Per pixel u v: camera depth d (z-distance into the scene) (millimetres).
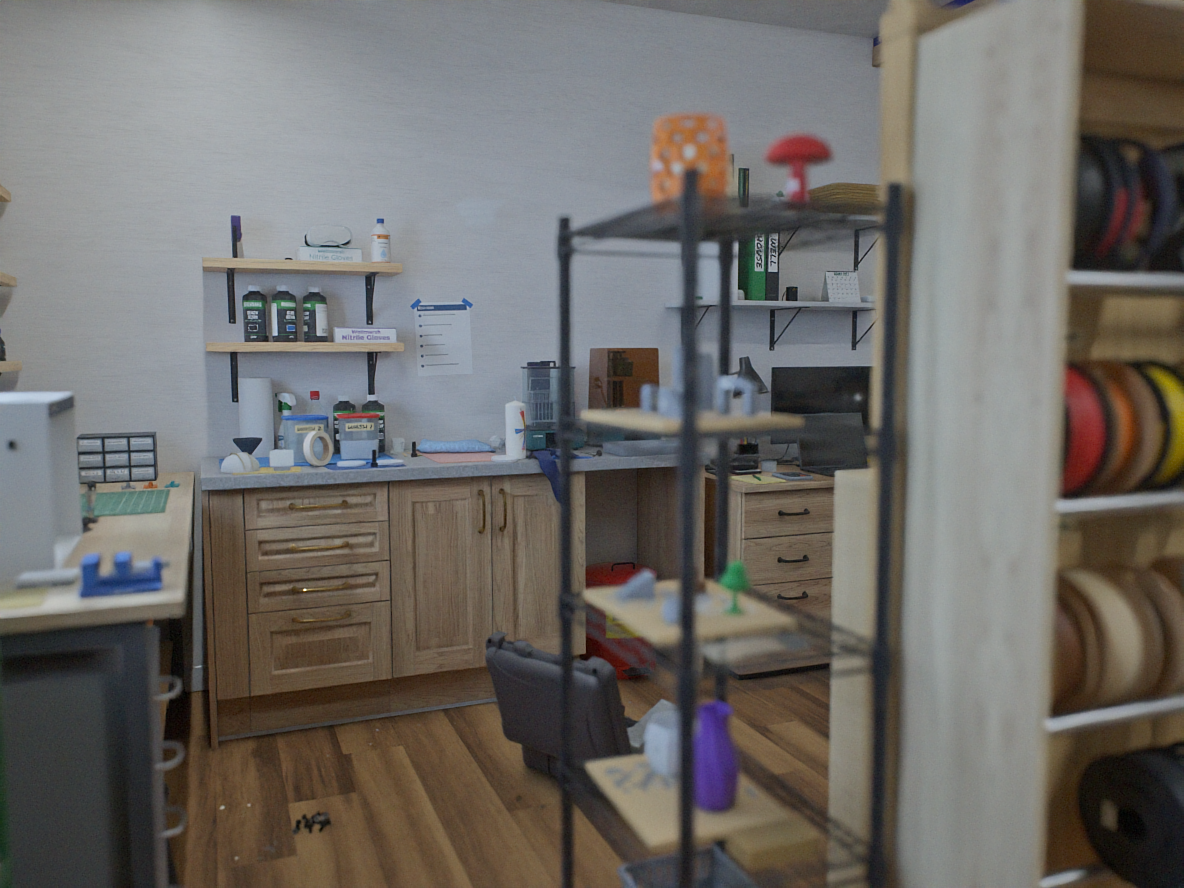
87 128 3212
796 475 3578
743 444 3913
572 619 1662
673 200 1286
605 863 2309
